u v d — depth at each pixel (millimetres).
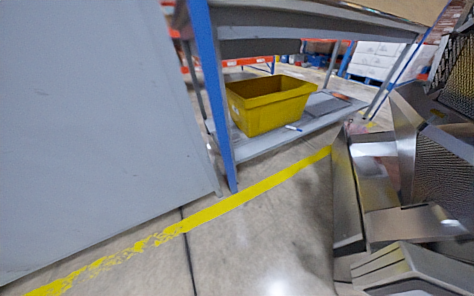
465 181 203
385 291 215
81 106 247
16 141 222
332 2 372
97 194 375
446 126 419
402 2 500
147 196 484
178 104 349
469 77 218
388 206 420
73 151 283
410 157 339
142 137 350
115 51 228
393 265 195
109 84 251
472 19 235
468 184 200
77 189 336
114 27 209
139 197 467
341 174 677
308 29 430
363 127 803
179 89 325
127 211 477
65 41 189
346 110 1183
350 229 450
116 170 365
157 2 215
